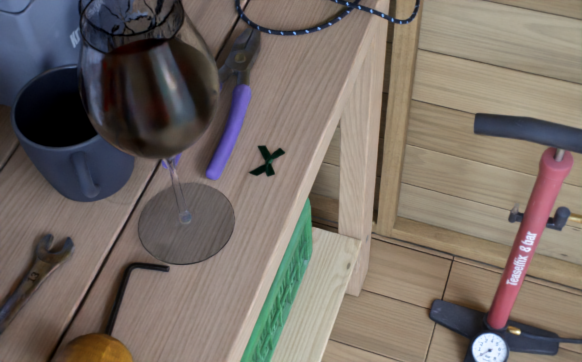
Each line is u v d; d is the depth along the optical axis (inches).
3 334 24.47
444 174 58.55
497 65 48.53
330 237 55.48
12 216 26.95
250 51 30.20
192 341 24.09
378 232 65.19
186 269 25.52
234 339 24.08
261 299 25.64
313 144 28.21
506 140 53.39
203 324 24.40
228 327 24.31
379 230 64.90
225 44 31.24
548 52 46.34
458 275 63.07
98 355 21.68
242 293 24.95
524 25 45.39
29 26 25.64
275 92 29.67
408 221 64.41
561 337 59.77
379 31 40.69
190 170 27.77
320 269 54.07
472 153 55.61
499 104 51.02
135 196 27.24
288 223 26.57
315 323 51.81
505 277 52.73
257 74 30.22
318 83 29.84
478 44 47.65
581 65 46.27
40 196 27.38
